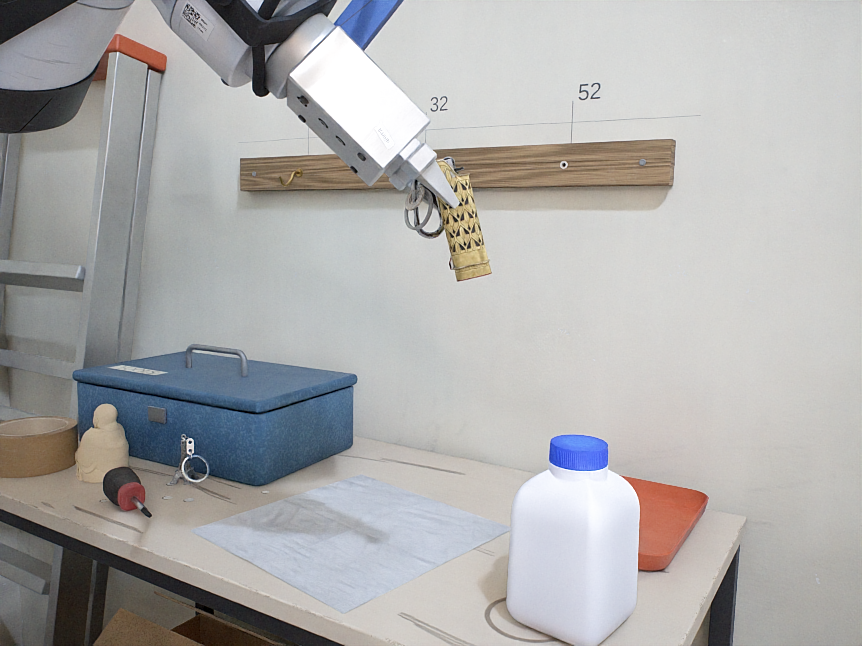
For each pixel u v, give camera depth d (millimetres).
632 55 801
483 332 931
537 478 538
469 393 951
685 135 780
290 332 1105
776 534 770
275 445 838
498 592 598
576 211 852
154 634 945
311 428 894
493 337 924
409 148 440
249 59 435
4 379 1529
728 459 789
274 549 665
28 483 823
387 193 988
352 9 451
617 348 841
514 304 905
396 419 1016
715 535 720
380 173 450
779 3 722
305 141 1055
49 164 1388
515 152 864
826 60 706
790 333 745
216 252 1173
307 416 886
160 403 883
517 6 866
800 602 764
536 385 900
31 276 1185
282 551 661
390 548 672
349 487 830
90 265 1110
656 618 562
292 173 1028
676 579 627
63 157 1362
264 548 667
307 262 1074
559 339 878
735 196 760
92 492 800
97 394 938
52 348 1440
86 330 1105
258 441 817
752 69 740
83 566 1132
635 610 574
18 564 1165
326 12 456
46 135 1384
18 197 1453
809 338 736
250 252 1133
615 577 521
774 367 756
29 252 1451
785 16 721
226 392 847
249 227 1129
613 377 847
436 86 933
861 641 738
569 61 839
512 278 903
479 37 895
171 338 1250
